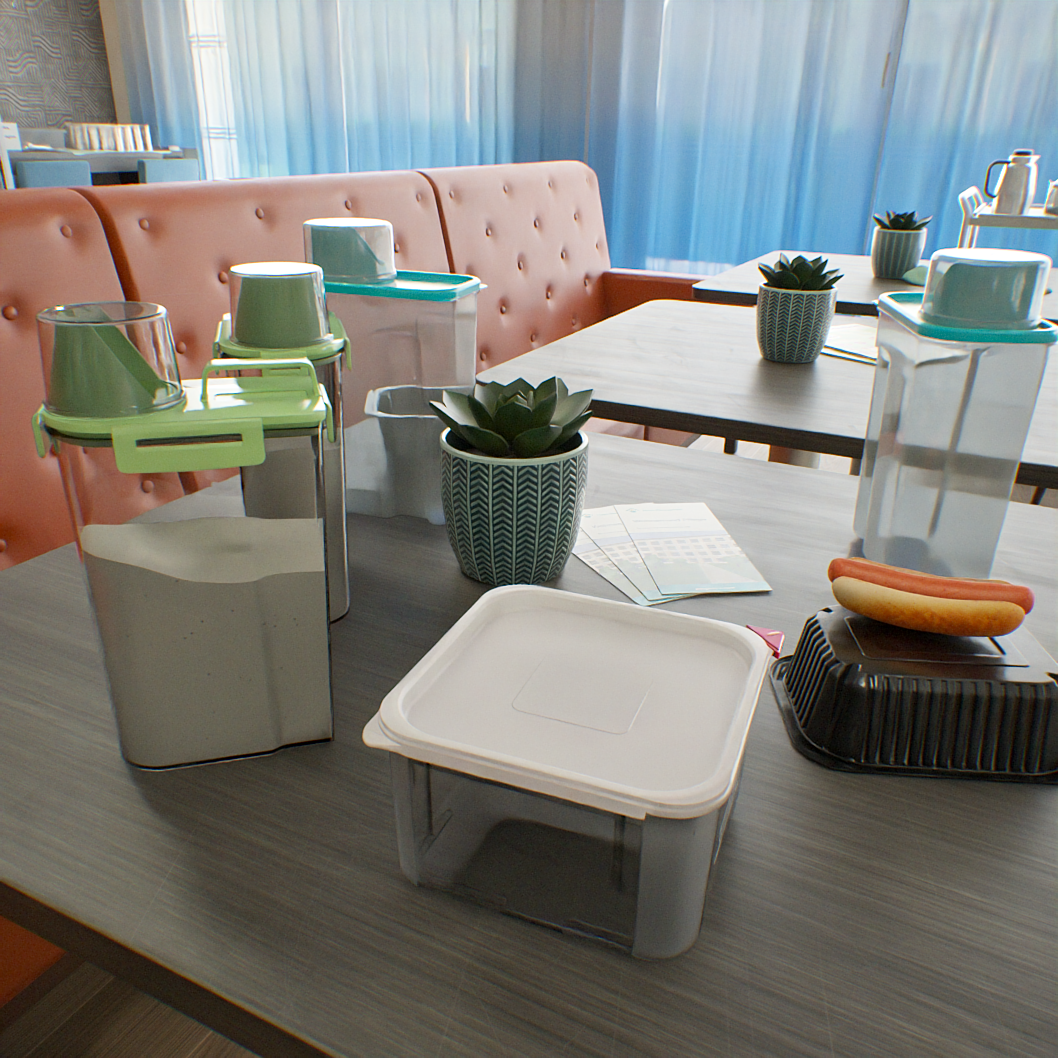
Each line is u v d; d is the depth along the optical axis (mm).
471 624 567
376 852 533
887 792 590
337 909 495
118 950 479
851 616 675
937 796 587
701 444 3656
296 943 474
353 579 848
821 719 625
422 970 460
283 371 666
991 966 471
